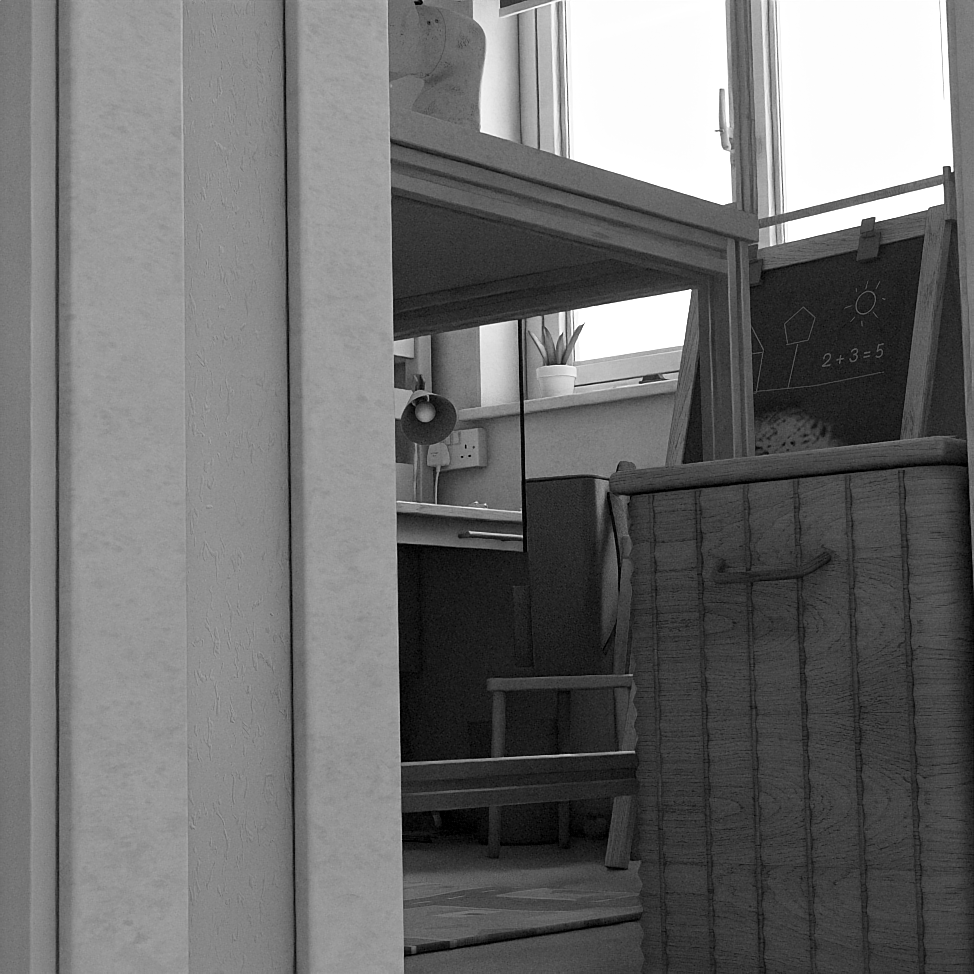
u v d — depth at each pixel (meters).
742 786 1.859
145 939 0.875
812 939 1.798
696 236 2.527
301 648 0.966
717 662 1.884
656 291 2.679
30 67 0.887
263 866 0.948
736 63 2.634
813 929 1.798
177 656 0.902
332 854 0.963
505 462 4.717
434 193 2.161
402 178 2.125
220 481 0.948
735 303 2.581
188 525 0.931
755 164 2.624
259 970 0.941
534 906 2.870
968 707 1.749
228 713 0.940
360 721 0.984
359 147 1.016
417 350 4.818
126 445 0.890
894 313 3.460
